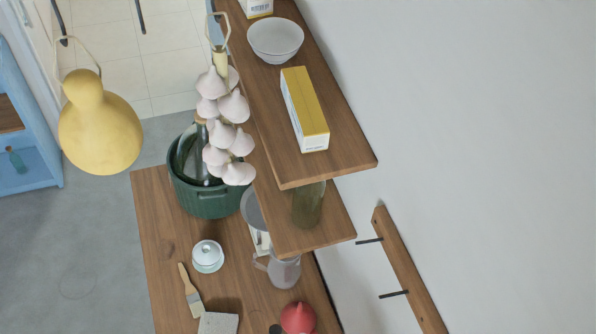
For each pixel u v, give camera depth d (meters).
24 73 2.592
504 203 0.676
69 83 0.694
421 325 0.970
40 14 3.250
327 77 1.197
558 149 0.560
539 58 0.557
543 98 0.564
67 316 2.469
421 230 0.936
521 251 0.663
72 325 2.444
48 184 2.896
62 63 3.518
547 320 0.644
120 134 0.772
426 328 0.950
